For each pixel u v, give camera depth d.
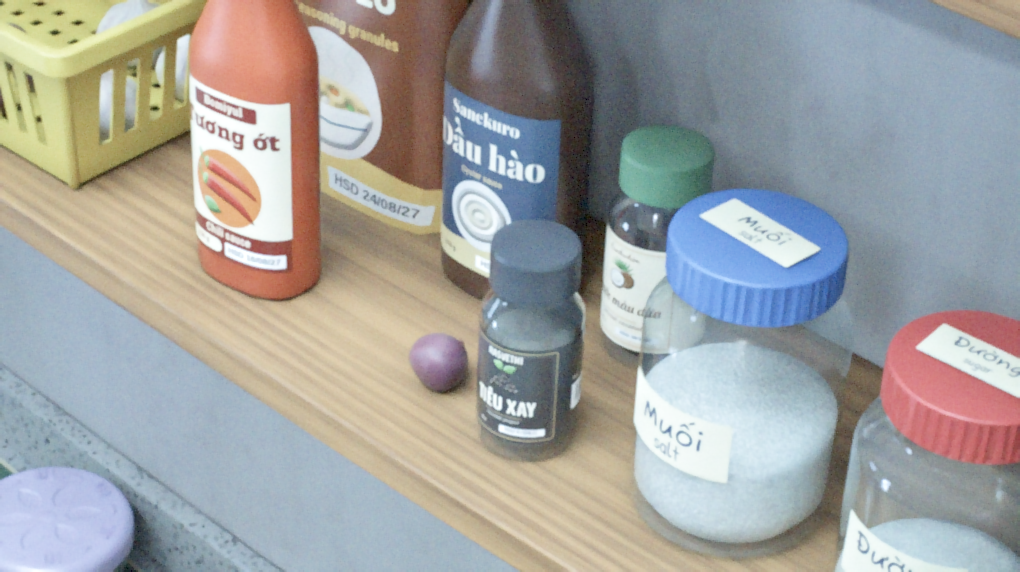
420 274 1.040
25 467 1.625
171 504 1.505
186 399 1.457
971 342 0.777
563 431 0.920
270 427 1.394
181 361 1.441
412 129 1.034
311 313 1.009
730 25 0.978
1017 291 0.920
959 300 0.946
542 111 0.949
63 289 1.520
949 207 0.929
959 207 0.925
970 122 0.902
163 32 1.069
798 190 0.989
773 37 0.962
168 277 1.030
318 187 1.001
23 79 1.067
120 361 1.502
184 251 1.049
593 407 0.957
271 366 0.974
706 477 0.851
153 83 1.179
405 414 0.948
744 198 0.857
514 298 0.882
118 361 1.504
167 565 1.532
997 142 0.896
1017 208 0.903
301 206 0.993
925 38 0.902
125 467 1.537
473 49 0.957
